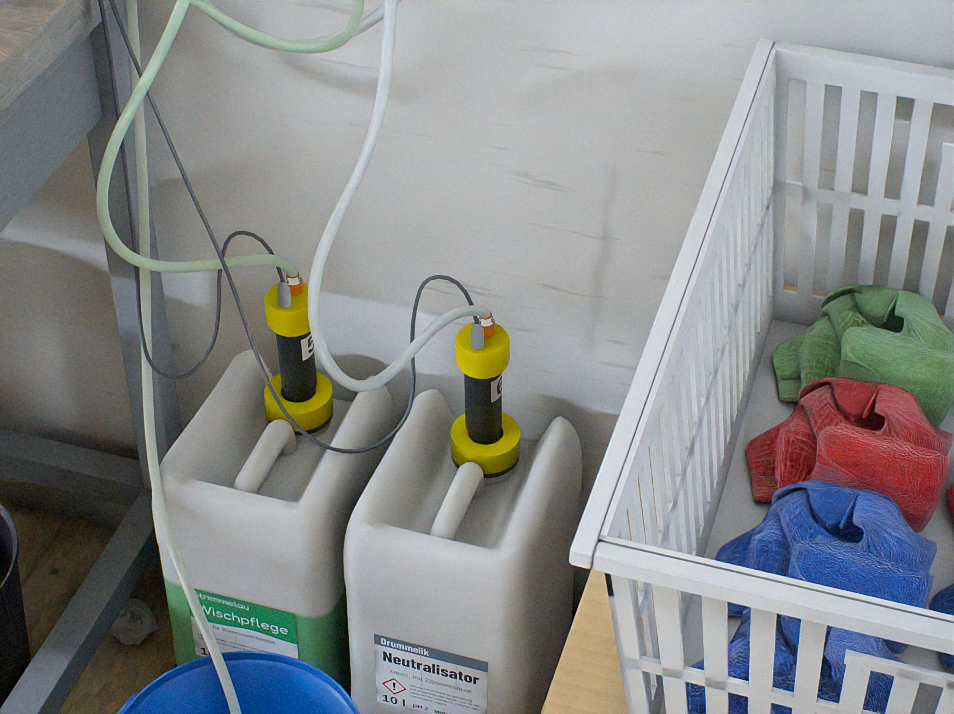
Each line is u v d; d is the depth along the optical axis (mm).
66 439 2113
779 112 1471
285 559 1688
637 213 1645
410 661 1732
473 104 1622
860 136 1521
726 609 1032
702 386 1283
